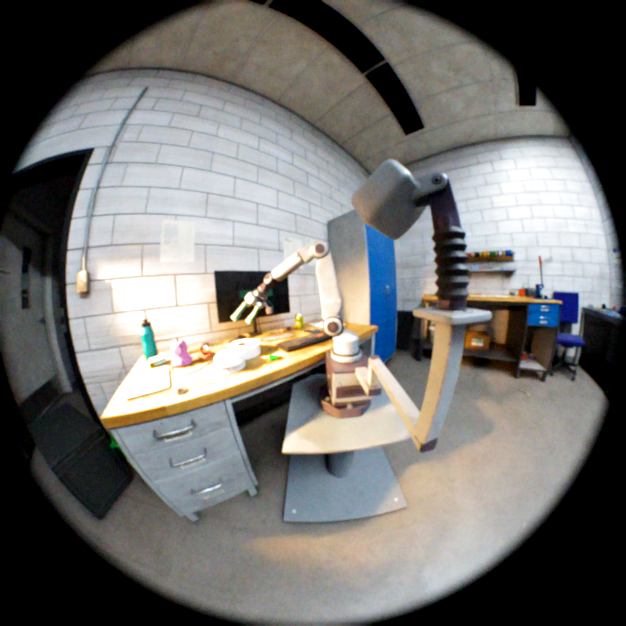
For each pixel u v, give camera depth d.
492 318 1.467
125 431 0.240
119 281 0.595
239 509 0.425
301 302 1.466
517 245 1.056
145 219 0.652
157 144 0.570
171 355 0.674
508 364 1.116
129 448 0.234
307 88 0.906
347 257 1.522
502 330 1.348
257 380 0.514
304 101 1.085
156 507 0.286
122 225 0.565
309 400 0.642
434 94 0.626
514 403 0.613
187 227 0.826
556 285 0.638
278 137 1.177
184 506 0.290
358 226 1.373
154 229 0.698
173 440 0.331
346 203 1.914
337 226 1.563
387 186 0.118
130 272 0.635
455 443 0.605
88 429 0.292
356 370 0.493
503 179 0.938
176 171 0.711
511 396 0.696
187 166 0.749
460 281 0.105
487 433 0.542
